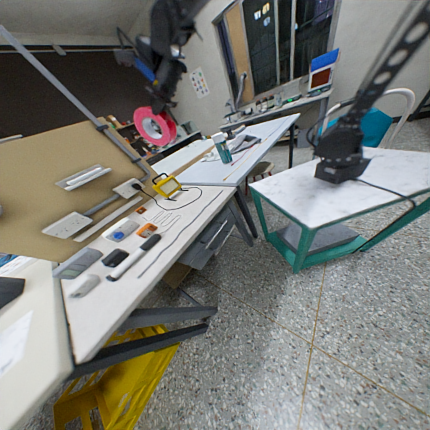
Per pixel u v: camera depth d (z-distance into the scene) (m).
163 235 0.456
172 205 0.609
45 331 0.298
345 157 0.333
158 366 0.625
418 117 1.655
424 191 0.309
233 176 0.593
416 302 0.578
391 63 1.429
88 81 2.048
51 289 0.404
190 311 0.562
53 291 0.396
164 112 0.434
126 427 0.572
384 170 0.374
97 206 0.564
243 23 1.640
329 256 0.709
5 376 0.251
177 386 0.618
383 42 1.351
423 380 0.448
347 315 0.614
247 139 0.867
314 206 0.358
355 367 0.507
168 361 0.679
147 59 0.350
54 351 0.257
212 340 0.702
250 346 0.640
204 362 0.649
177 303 0.906
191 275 1.034
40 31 1.598
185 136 3.056
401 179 0.333
